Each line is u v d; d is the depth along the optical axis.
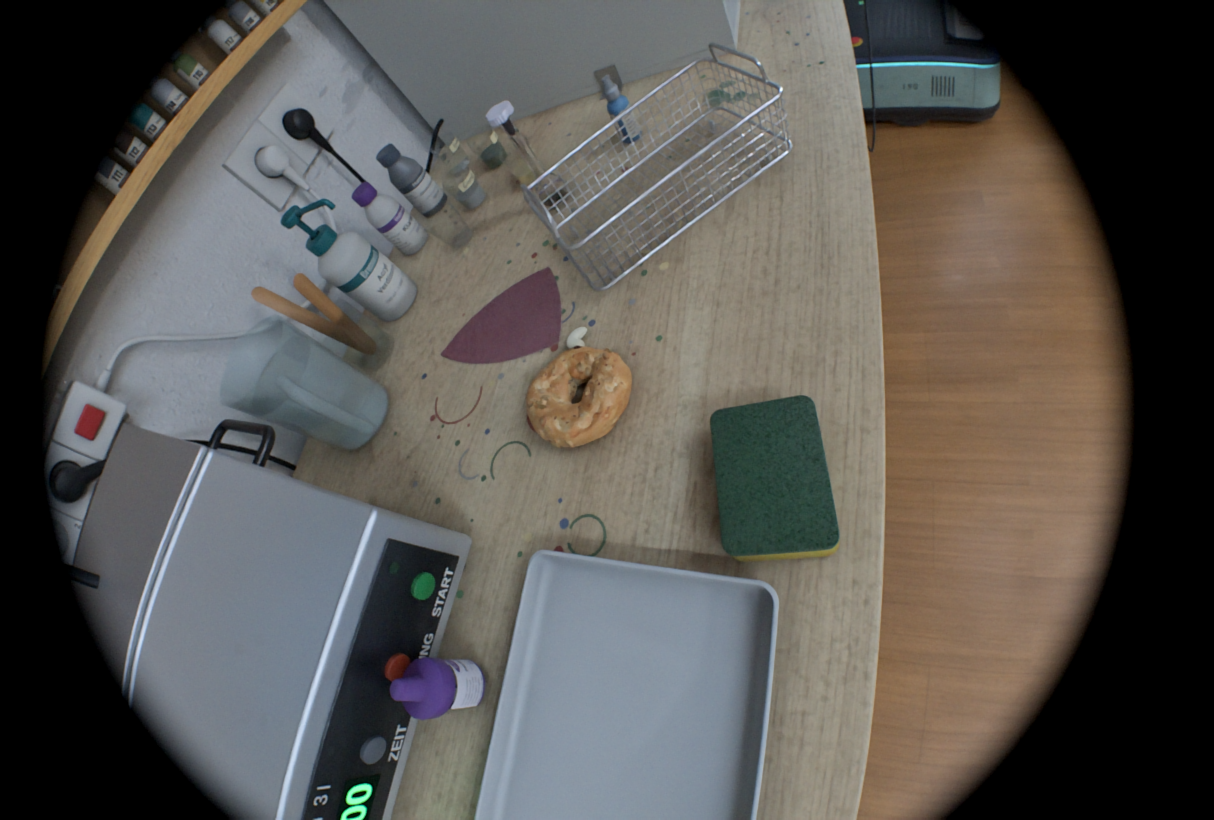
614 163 0.525
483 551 0.385
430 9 0.537
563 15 0.522
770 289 0.367
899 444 1.036
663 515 0.330
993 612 0.821
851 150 0.387
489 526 0.392
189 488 0.203
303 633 0.254
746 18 0.543
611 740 0.279
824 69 0.444
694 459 0.337
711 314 0.382
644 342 0.400
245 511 0.227
